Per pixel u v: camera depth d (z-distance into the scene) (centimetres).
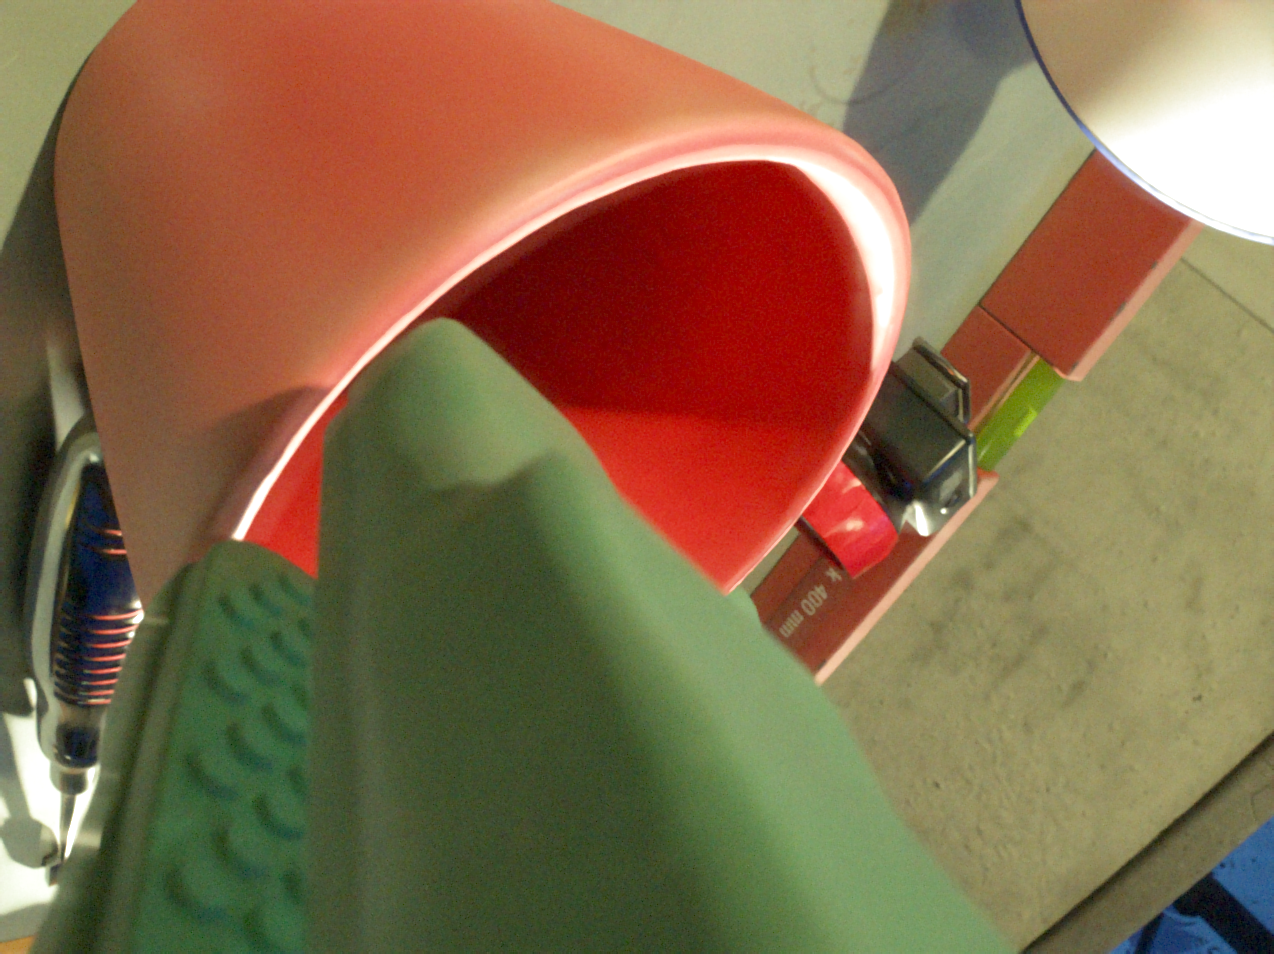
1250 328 91.6
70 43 13.7
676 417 17.8
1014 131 34.1
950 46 28.1
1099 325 39.4
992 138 33.4
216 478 8.7
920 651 112.5
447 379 5.7
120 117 12.1
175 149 10.8
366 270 8.4
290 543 16.3
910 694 113.3
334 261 8.6
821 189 12.2
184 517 9.1
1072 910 102.5
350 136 9.5
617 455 18.2
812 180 12.0
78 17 13.5
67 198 13.3
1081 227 39.6
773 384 16.5
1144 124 23.3
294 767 5.6
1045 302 40.7
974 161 33.8
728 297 16.4
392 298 8.3
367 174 9.0
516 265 19.2
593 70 9.8
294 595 7.3
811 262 14.5
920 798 112.6
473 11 11.1
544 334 19.0
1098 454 100.8
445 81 9.7
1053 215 40.3
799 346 15.8
